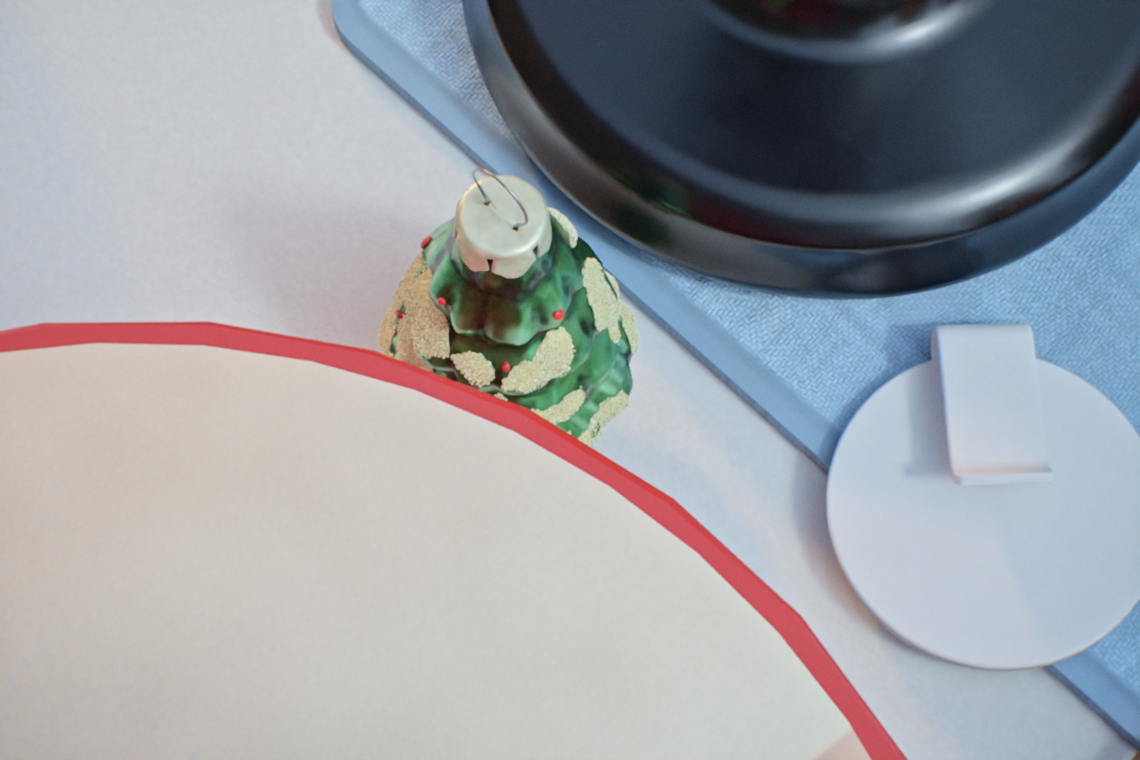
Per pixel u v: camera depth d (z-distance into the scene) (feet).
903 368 1.258
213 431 0.926
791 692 0.888
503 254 1.083
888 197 1.213
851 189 1.214
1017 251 1.248
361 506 0.914
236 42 1.345
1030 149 1.222
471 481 0.918
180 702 0.888
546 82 1.244
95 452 0.923
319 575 0.905
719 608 0.899
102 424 0.927
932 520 1.218
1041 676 1.213
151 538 0.911
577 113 1.237
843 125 1.223
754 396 1.254
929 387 1.243
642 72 1.236
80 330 0.942
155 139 1.324
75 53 1.343
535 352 1.144
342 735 0.883
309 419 0.927
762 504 1.247
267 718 0.886
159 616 0.900
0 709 0.888
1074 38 1.241
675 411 1.265
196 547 0.909
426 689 0.889
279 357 0.936
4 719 0.887
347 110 1.329
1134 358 1.259
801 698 0.887
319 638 0.896
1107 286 1.274
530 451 0.922
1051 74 1.234
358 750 0.881
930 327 1.266
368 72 1.337
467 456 0.921
